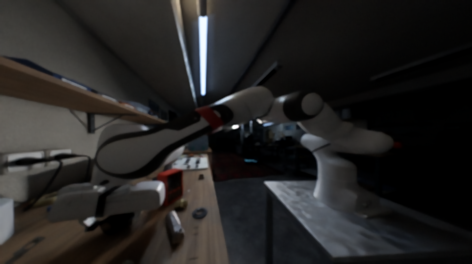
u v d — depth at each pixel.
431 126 2.447
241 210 1.242
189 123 0.181
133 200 0.243
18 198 0.344
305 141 0.493
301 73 1.355
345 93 2.013
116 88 0.742
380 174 1.200
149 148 0.155
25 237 0.234
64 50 0.465
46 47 0.411
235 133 7.968
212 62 1.141
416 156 2.361
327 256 0.244
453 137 2.014
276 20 0.712
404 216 0.346
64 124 0.461
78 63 0.516
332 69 1.277
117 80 0.752
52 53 0.427
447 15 0.707
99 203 0.217
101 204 0.218
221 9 0.664
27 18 0.367
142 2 0.455
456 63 1.185
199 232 0.243
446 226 0.307
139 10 0.484
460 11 0.684
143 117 0.702
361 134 0.330
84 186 0.228
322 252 0.256
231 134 7.899
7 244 0.219
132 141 0.151
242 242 0.868
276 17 0.711
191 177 0.568
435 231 0.291
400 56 1.073
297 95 0.239
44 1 0.407
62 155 0.405
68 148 0.439
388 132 2.951
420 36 0.856
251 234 0.938
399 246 0.253
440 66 1.235
